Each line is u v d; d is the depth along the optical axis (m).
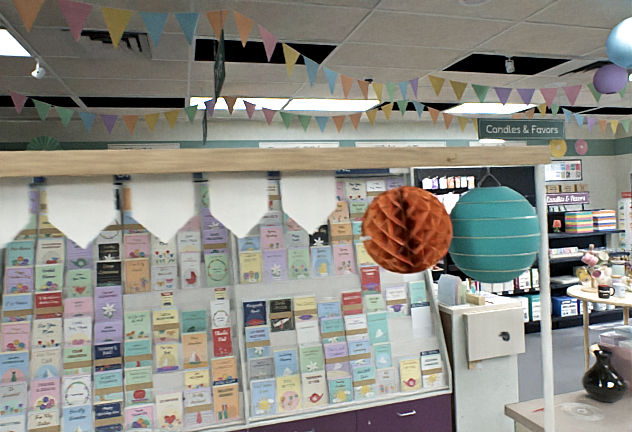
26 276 2.301
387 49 3.917
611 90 3.882
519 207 1.005
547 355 1.083
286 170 0.933
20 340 2.217
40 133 6.042
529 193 8.018
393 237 0.954
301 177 0.960
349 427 2.473
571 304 5.255
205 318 2.412
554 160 8.253
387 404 2.537
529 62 4.390
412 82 4.380
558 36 3.757
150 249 2.519
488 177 7.794
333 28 3.400
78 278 2.364
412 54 4.077
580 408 1.377
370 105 6.025
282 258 2.669
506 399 2.744
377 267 2.776
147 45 3.511
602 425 1.268
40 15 2.927
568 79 5.163
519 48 4.021
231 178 0.919
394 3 3.013
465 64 4.376
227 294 2.537
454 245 1.062
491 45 3.915
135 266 2.455
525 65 4.485
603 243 5.909
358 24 3.331
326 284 2.691
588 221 5.539
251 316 2.522
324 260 2.734
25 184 0.822
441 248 0.978
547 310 1.082
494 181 7.825
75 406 2.163
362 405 2.495
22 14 1.991
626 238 7.996
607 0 3.099
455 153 0.983
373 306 2.714
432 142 7.587
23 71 4.010
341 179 2.926
